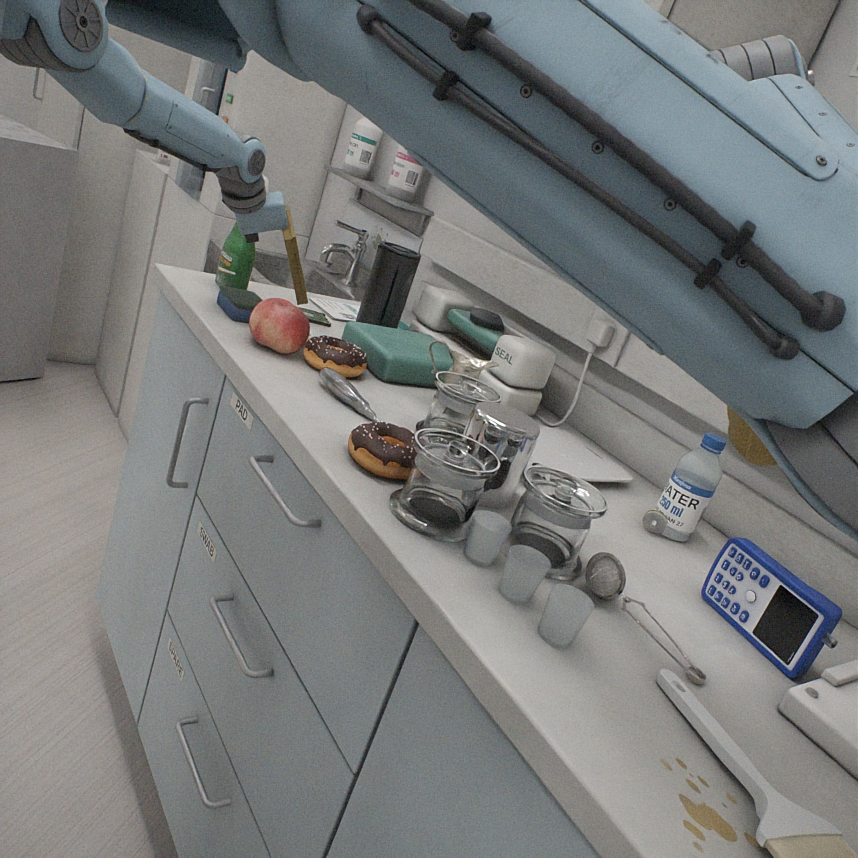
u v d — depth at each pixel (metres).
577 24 0.252
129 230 2.734
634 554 0.950
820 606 0.772
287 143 2.093
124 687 1.638
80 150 2.704
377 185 1.932
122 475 1.583
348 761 0.835
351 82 0.289
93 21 0.808
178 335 1.355
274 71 1.986
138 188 2.673
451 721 0.700
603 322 1.258
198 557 1.220
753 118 0.251
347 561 0.860
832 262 0.246
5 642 1.639
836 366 0.254
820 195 0.249
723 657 0.787
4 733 1.440
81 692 1.587
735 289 0.256
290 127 2.077
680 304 0.267
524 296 1.451
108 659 1.695
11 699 1.514
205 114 1.036
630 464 1.269
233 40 0.382
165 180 2.455
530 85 0.248
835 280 0.246
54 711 1.522
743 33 0.978
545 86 0.245
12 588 1.793
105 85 0.865
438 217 1.713
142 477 1.475
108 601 1.613
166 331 1.409
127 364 2.676
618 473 1.164
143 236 2.593
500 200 0.286
